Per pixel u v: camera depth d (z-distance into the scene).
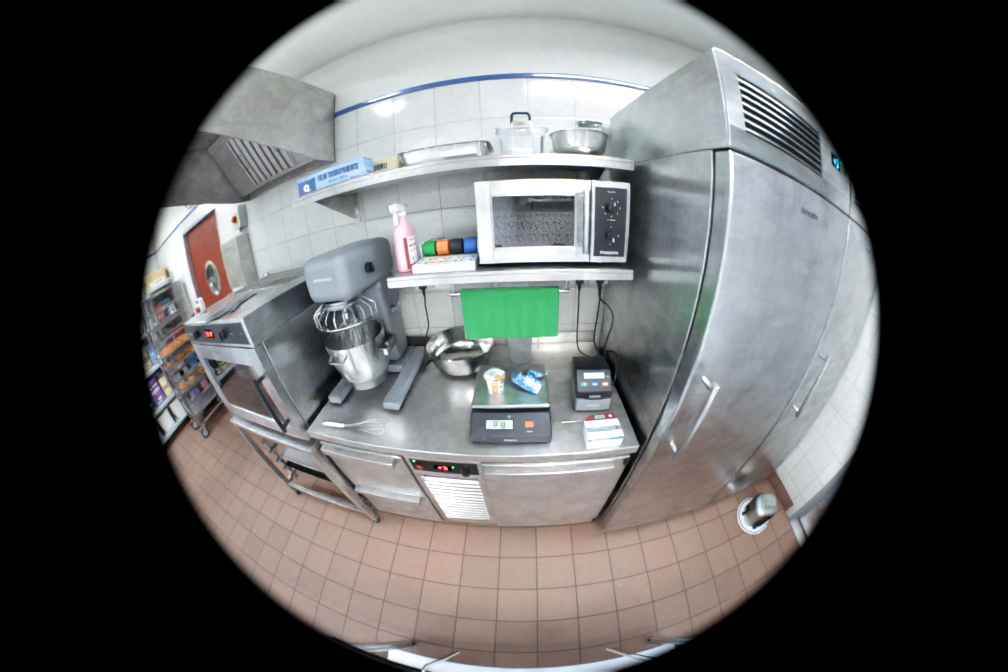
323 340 0.988
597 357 0.997
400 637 0.500
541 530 1.171
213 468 1.037
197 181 0.505
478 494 0.950
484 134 0.912
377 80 0.750
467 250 0.889
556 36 0.655
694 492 0.862
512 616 0.693
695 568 0.725
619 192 0.696
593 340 1.307
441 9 0.490
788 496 0.766
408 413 0.919
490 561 1.002
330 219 1.070
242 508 0.875
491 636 0.580
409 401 0.980
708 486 0.850
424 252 0.890
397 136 0.902
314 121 0.696
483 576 0.916
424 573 0.902
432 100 0.827
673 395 0.592
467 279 0.805
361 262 0.806
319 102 0.674
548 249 0.792
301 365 0.832
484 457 0.755
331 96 0.732
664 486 0.787
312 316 0.917
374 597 0.697
